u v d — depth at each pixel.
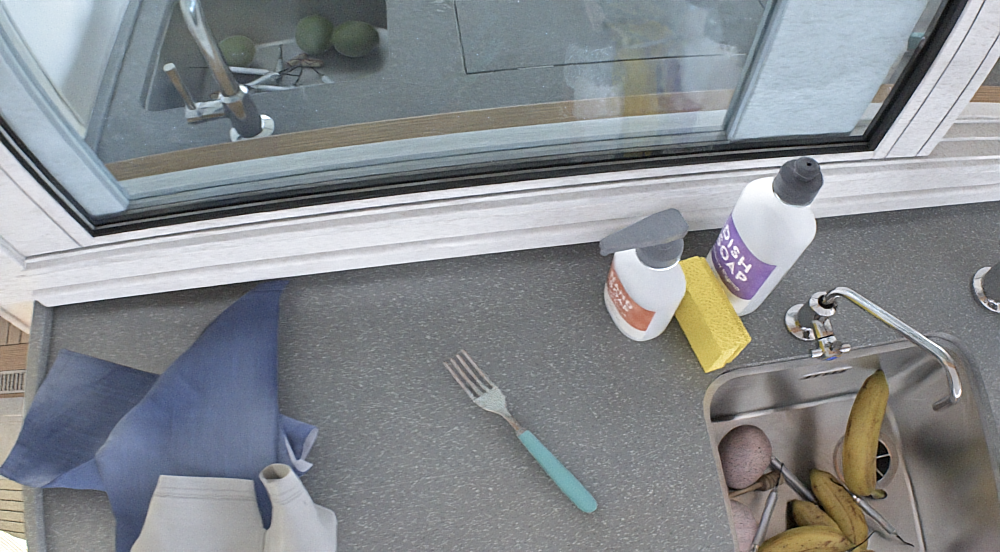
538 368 0.638
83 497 0.579
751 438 0.725
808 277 0.676
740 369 0.646
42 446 0.589
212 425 0.594
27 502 0.559
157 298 0.678
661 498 0.580
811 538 0.651
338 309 0.669
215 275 0.643
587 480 0.589
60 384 0.624
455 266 0.689
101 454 0.565
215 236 0.605
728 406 0.750
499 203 0.614
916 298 0.662
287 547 0.525
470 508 0.580
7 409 1.543
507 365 0.640
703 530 0.565
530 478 0.591
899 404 0.768
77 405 0.618
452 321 0.662
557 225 0.655
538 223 0.646
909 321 0.650
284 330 0.660
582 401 0.623
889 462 0.758
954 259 0.682
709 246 0.694
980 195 0.679
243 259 0.637
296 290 0.680
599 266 0.686
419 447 0.606
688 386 0.627
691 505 0.576
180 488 0.559
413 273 0.686
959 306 0.656
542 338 0.652
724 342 0.575
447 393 0.629
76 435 0.605
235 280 0.658
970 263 0.680
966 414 0.636
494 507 0.580
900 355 0.673
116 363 0.645
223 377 0.612
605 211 0.640
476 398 0.622
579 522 0.572
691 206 0.650
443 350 0.648
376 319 0.664
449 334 0.656
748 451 0.718
